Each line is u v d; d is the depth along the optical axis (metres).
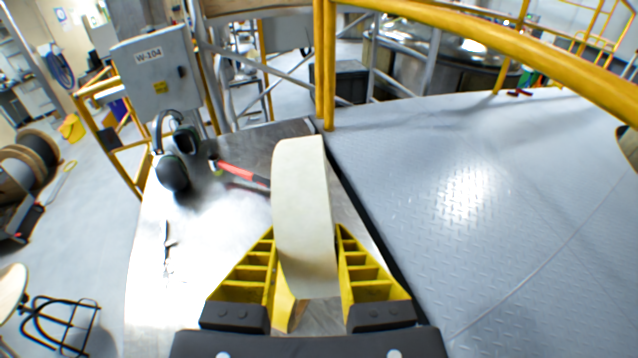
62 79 2.522
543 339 0.372
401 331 0.084
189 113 0.917
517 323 0.413
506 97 1.339
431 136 0.957
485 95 1.325
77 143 2.318
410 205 0.694
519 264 0.524
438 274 0.532
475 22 0.235
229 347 0.074
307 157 0.159
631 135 0.964
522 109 1.224
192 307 0.404
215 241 0.520
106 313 0.977
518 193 0.715
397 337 0.081
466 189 0.736
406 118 1.058
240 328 0.090
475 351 0.387
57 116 2.684
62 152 2.189
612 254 0.489
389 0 0.377
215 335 0.078
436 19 0.290
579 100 1.526
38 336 0.779
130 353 0.317
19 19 1.608
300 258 0.141
